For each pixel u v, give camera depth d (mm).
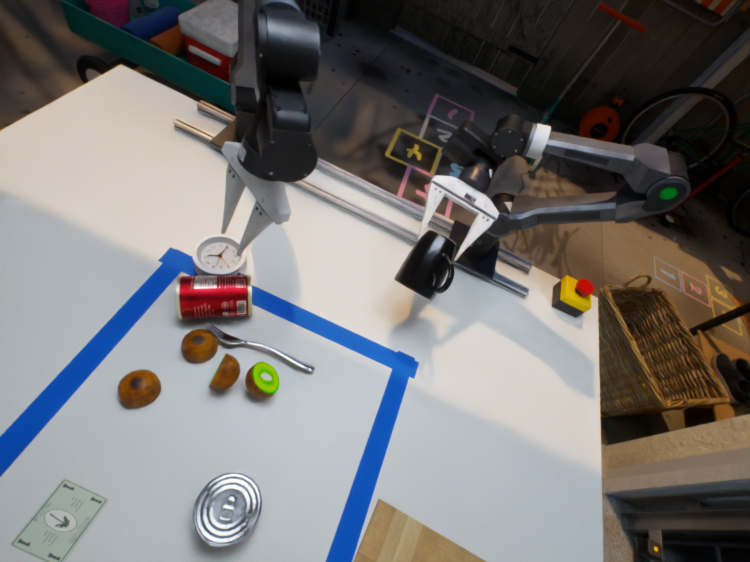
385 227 889
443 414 699
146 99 890
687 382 1665
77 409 541
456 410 711
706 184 2555
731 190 3126
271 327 689
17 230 647
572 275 2182
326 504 570
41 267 627
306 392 647
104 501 497
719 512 1207
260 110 420
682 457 1321
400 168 2230
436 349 767
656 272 2440
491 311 862
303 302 734
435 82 2885
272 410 616
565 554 633
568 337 889
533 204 767
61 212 686
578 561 633
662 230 2731
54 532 468
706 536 1490
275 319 699
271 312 704
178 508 516
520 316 880
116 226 703
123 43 1601
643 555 1310
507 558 604
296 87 404
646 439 1486
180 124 853
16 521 464
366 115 2405
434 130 2542
